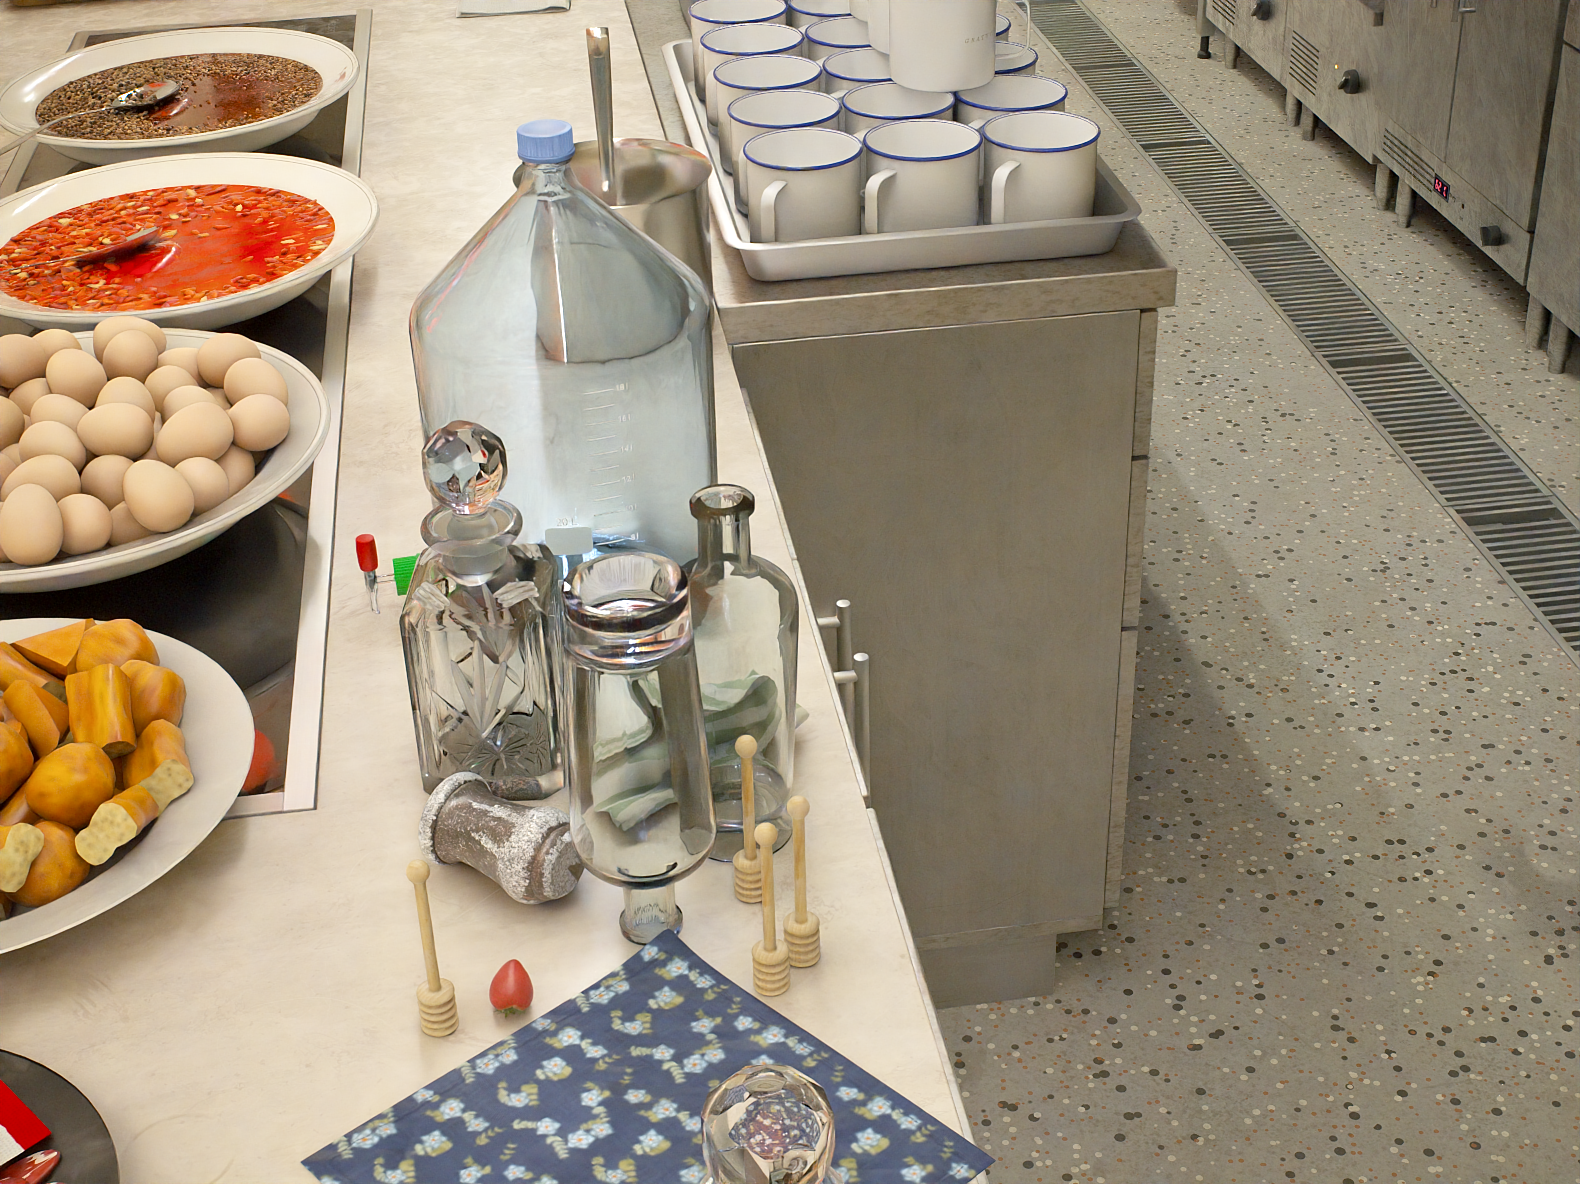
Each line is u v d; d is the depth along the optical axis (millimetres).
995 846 2334
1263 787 2805
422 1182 1050
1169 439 3660
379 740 1380
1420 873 2643
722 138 2237
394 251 2098
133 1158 1069
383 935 1214
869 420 2045
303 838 1293
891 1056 1120
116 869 1209
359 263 2074
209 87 2384
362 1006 1163
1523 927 2550
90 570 1440
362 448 1735
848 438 2051
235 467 1569
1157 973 2500
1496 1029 2401
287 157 2120
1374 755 2859
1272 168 4778
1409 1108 2300
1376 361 3936
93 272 1921
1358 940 2539
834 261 1998
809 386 2017
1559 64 3610
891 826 2298
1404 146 4254
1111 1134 2282
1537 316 3891
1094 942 2550
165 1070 1123
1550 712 2933
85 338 1760
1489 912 2575
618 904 1233
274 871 1266
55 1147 1048
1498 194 3855
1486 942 2529
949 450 2075
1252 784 2811
